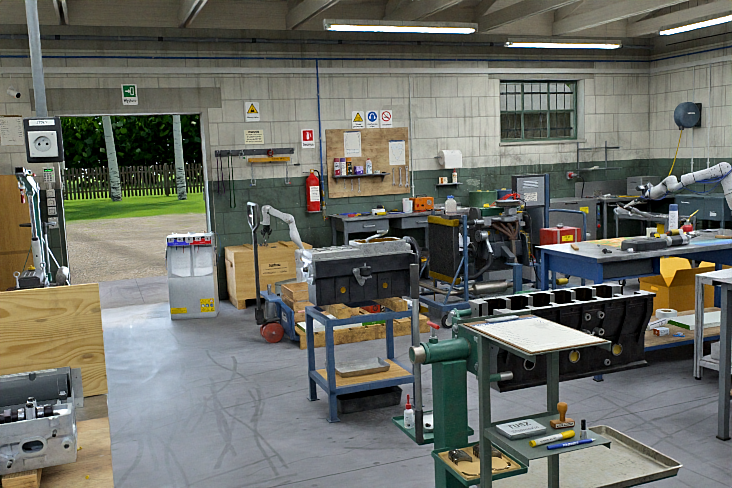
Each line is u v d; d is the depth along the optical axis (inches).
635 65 383.79
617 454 107.78
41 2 280.87
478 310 98.02
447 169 350.55
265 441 157.99
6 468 61.16
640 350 102.91
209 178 310.25
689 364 199.86
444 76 344.81
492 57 352.85
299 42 315.33
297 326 241.47
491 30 351.92
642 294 99.62
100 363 90.15
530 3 301.14
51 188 288.50
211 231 290.44
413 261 173.13
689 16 339.84
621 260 187.07
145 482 140.22
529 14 302.55
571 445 70.31
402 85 337.56
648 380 187.90
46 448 62.03
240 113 312.05
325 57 322.91
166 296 331.85
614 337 100.57
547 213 290.08
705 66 352.78
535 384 96.27
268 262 298.80
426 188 347.61
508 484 99.63
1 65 277.65
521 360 95.78
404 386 191.10
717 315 216.38
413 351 92.40
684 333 202.89
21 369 86.96
